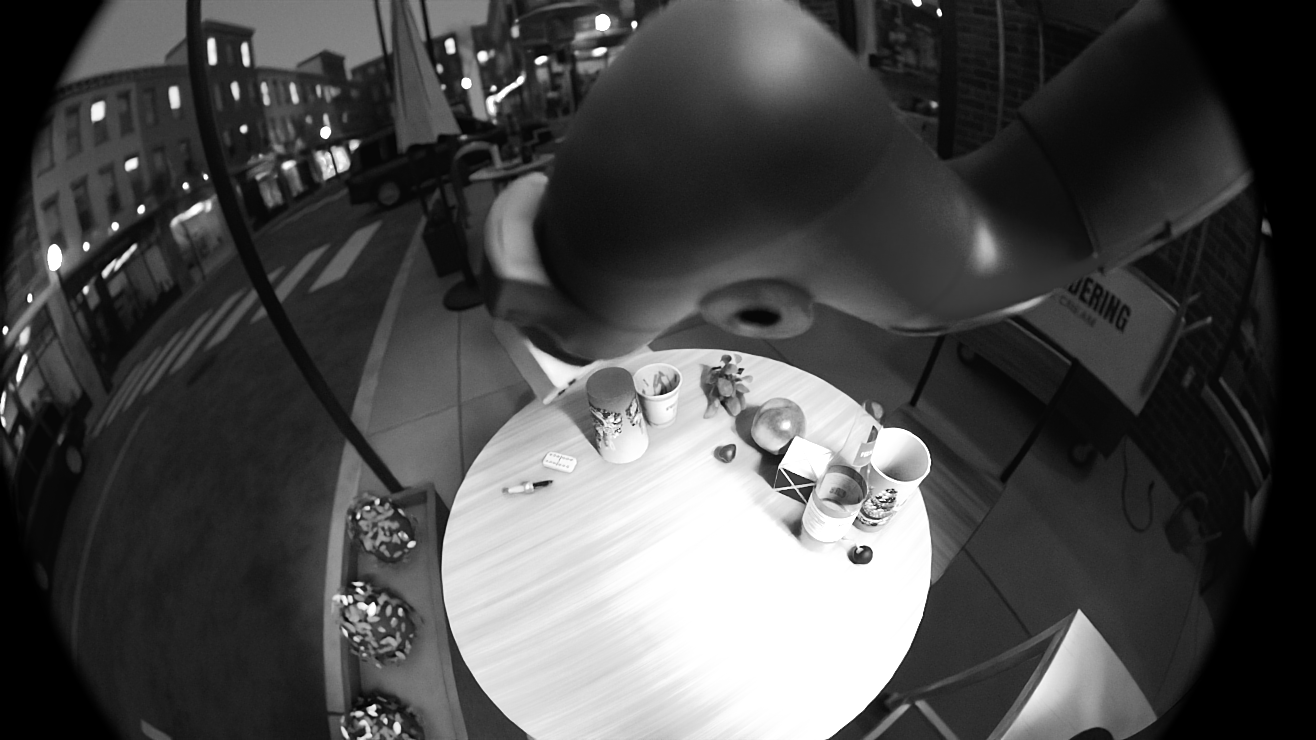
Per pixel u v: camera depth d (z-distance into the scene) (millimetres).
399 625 624
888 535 434
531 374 252
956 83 1479
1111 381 772
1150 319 547
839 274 119
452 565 477
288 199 19382
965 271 122
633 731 304
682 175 89
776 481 508
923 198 103
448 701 572
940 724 476
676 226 101
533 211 171
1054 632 242
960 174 128
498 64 27332
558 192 128
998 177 112
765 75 71
